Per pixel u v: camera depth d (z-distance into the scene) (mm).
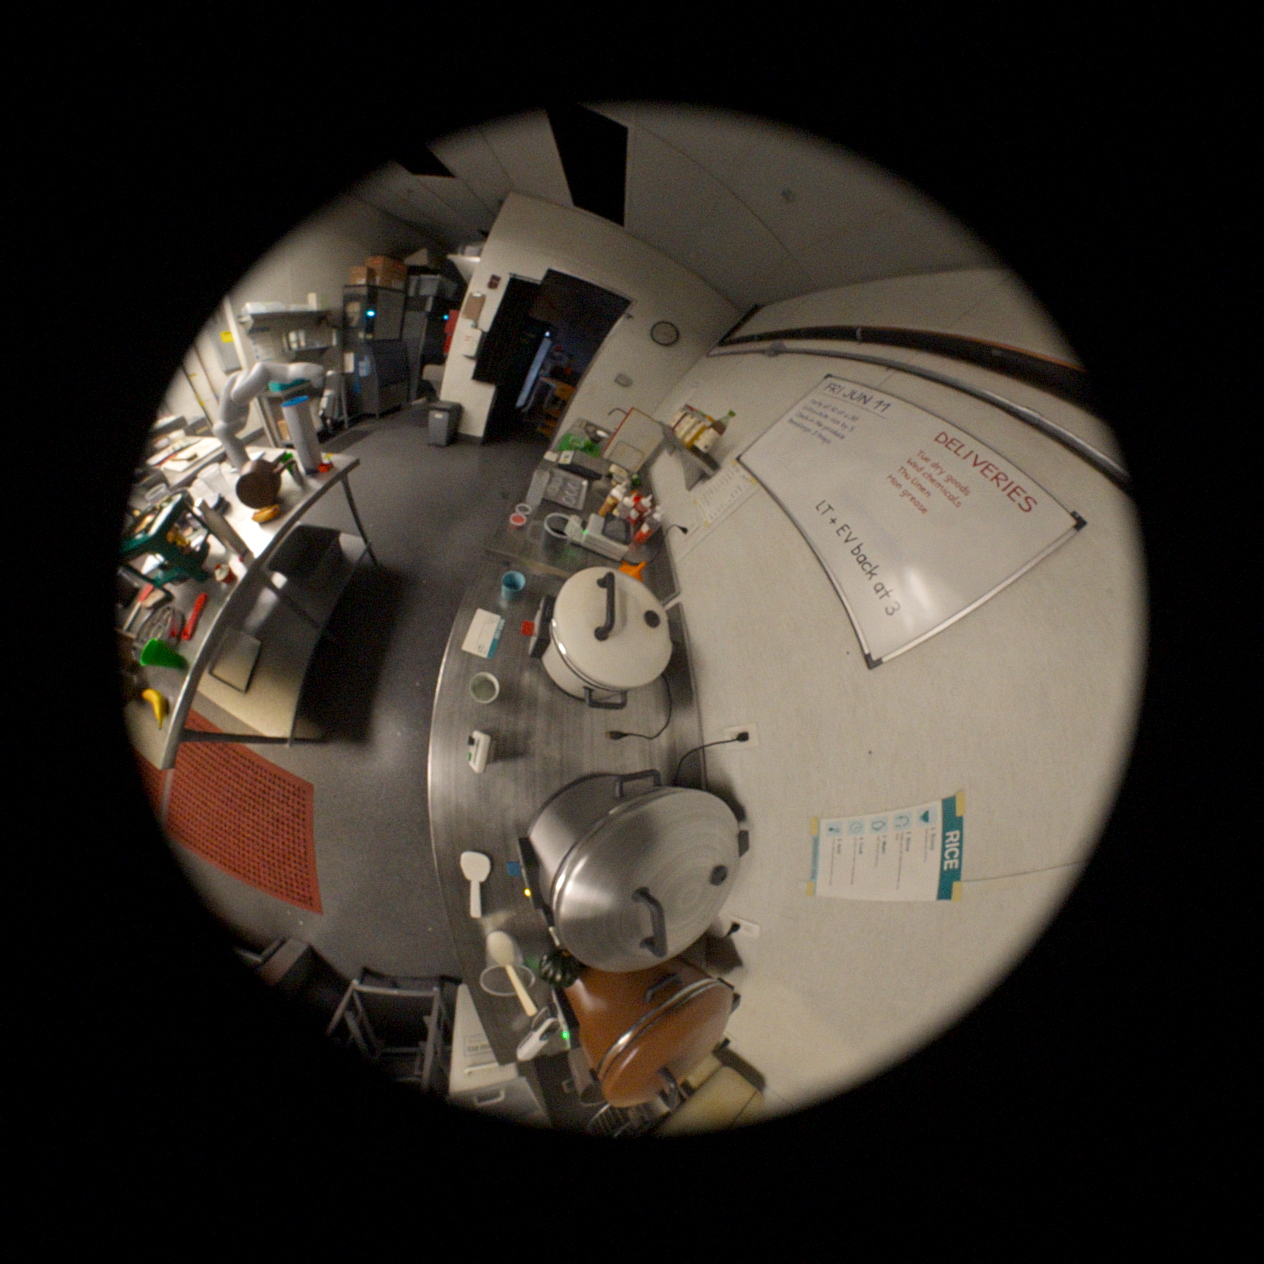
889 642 245
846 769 251
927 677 157
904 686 199
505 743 420
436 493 1397
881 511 262
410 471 1257
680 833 230
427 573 1155
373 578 852
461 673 432
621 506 1181
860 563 321
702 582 814
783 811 326
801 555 478
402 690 796
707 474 905
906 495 193
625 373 1497
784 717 432
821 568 423
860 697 283
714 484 846
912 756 136
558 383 2290
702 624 768
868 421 226
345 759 359
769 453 579
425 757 721
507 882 217
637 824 229
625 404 1857
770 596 552
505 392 2013
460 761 336
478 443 1935
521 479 2115
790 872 211
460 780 313
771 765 412
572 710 555
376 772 471
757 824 361
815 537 434
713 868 205
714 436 714
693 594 844
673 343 1142
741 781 462
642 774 349
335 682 481
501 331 726
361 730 513
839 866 133
